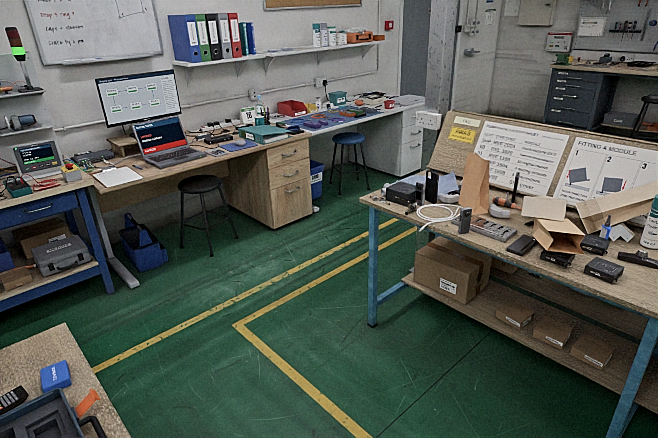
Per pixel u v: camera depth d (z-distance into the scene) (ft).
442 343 7.737
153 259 10.154
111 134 10.545
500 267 8.687
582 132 6.550
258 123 11.780
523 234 5.734
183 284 9.618
